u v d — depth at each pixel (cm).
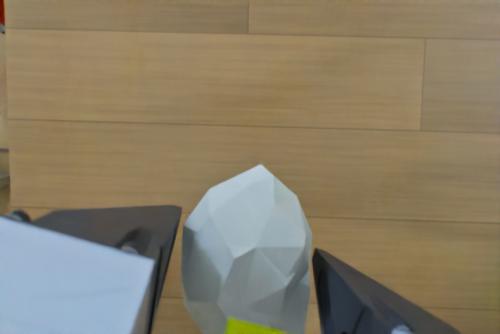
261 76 19.1
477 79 18.8
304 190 19.5
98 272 7.0
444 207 19.4
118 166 19.6
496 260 19.5
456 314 19.8
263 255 12.1
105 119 19.5
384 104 19.0
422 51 18.8
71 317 6.0
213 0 18.8
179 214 13.3
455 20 18.6
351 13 18.7
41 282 6.4
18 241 7.0
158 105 19.3
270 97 19.1
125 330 6.1
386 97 19.0
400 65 18.9
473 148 19.1
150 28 19.0
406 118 19.1
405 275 19.7
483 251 19.5
